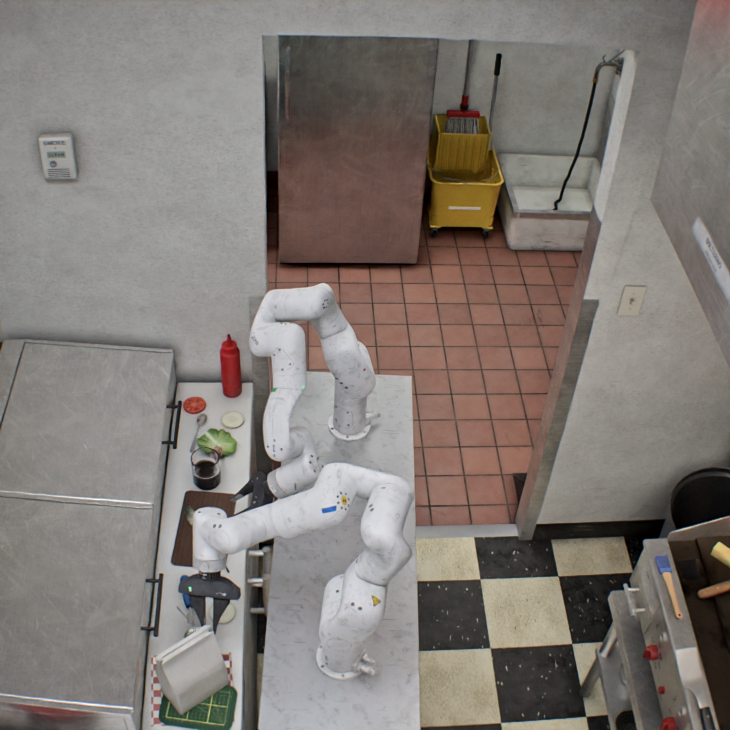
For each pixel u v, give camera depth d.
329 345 2.521
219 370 3.009
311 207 4.638
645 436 3.333
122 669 2.108
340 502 1.895
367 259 4.874
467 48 4.917
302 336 2.362
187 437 2.826
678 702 2.303
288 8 2.202
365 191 4.590
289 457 2.337
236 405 2.932
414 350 4.492
